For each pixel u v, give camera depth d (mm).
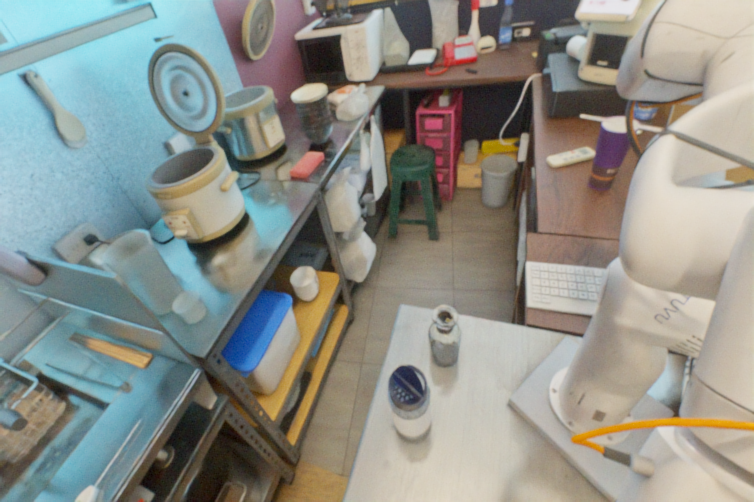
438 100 2099
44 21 920
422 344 731
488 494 529
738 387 174
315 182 1295
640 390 441
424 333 749
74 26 985
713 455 192
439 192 2217
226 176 1085
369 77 1944
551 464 541
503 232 2064
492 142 2346
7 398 782
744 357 173
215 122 1116
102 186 1102
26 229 931
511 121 2301
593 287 732
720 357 184
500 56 1872
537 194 1006
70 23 975
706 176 389
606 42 1124
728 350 180
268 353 1145
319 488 1293
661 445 210
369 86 1949
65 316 891
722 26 316
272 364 1183
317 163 1376
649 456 216
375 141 1719
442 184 2311
